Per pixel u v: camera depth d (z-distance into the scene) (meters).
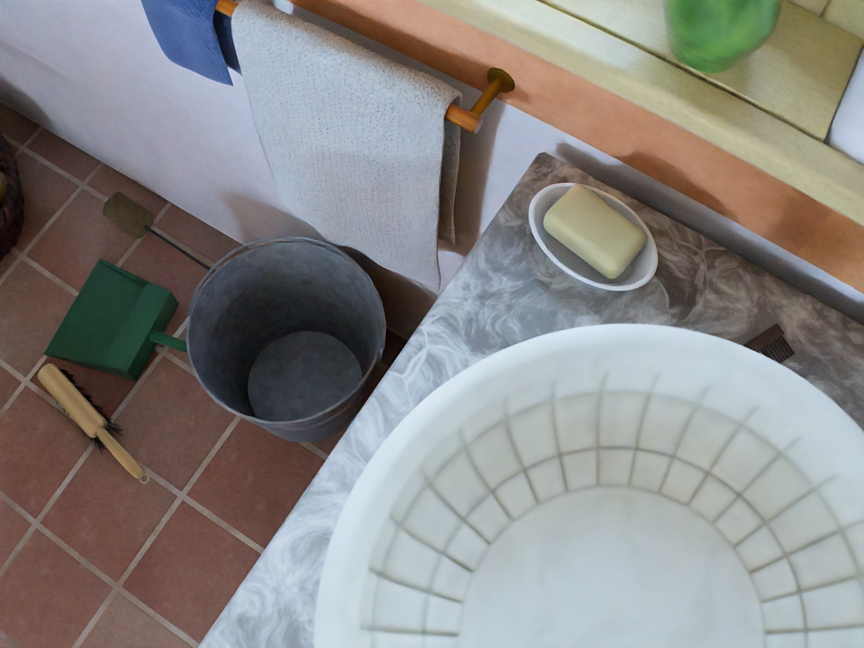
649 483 0.629
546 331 0.715
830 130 0.615
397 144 0.828
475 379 0.558
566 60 0.643
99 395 1.481
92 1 1.092
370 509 0.526
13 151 1.693
